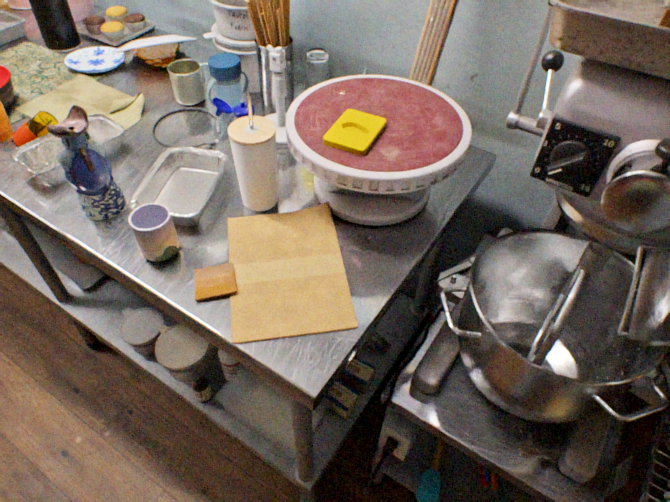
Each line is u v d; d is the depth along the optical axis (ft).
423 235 3.181
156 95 4.262
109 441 5.219
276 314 2.711
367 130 2.927
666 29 1.524
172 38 4.307
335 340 2.623
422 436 4.701
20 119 3.944
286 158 3.700
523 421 3.383
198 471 5.037
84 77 4.356
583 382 2.466
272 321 2.678
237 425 4.376
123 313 4.824
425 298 5.056
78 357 5.889
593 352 3.387
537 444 3.277
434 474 4.428
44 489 4.880
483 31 3.593
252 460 5.126
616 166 1.852
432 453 4.594
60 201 3.308
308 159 2.819
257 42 3.735
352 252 3.062
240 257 2.990
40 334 6.091
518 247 3.305
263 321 2.677
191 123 3.984
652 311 2.043
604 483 3.118
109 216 3.195
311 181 3.523
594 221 2.119
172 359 4.427
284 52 3.441
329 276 2.907
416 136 2.959
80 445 5.183
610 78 1.752
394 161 2.784
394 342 5.008
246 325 2.656
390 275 2.943
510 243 3.244
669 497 2.876
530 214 4.341
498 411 3.428
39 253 4.691
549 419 2.879
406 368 3.637
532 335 3.648
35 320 6.229
